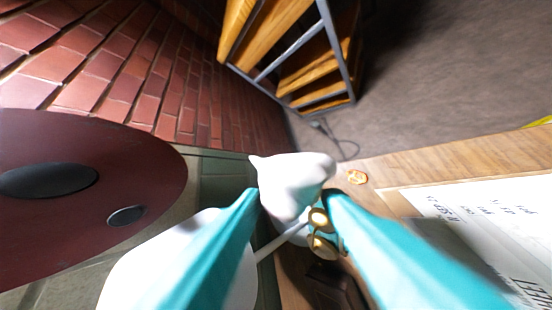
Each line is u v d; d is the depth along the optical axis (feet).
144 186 0.583
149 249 0.392
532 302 0.370
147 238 0.758
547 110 1.312
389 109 2.321
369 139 2.498
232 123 2.295
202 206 1.048
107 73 1.243
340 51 1.566
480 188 0.456
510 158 0.429
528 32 1.443
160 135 1.334
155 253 0.376
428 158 0.568
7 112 0.424
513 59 1.489
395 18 2.444
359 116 2.698
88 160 0.501
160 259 0.359
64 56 1.076
